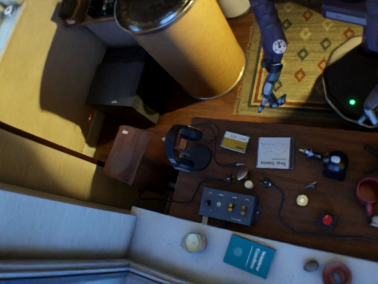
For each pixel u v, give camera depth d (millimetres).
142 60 2327
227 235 1137
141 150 1425
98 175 1549
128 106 2229
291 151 1186
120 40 2563
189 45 1827
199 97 2455
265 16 974
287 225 1112
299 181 1149
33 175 1208
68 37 2364
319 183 1117
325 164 1002
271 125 1262
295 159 1181
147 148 1436
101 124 2794
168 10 1647
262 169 1222
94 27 2438
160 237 1242
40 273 808
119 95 2289
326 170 1074
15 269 754
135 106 2246
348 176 1082
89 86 2631
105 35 2531
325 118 2020
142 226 1291
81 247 1037
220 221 1225
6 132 1085
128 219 1263
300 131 1206
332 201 1079
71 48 2406
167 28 1660
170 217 1252
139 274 1155
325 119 2018
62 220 954
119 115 2544
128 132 1489
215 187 1278
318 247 1051
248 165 1250
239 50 2295
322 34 2209
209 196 1228
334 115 2001
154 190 1563
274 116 2172
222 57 2075
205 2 1714
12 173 1122
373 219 945
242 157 1271
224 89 2352
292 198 1141
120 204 1727
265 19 981
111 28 2399
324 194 1098
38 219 871
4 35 1918
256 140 1269
